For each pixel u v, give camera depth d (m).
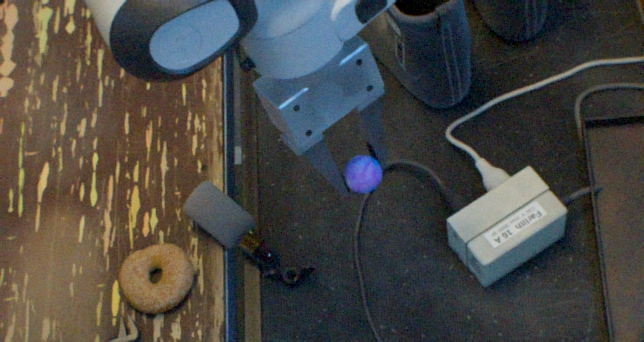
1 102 1.456
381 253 1.276
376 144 1.021
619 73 1.317
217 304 1.276
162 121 1.397
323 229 1.303
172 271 1.272
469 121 1.327
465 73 1.288
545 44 1.353
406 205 1.296
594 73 1.324
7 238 1.366
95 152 1.395
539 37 1.359
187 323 1.273
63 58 1.468
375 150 1.026
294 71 0.883
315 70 0.886
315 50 0.872
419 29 1.181
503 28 1.330
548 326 1.203
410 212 1.291
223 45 0.821
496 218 1.196
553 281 1.224
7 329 1.313
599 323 1.194
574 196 1.223
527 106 1.321
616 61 1.318
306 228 1.307
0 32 1.506
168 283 1.269
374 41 1.349
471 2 1.398
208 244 1.311
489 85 1.343
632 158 1.251
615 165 1.251
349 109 0.955
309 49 0.869
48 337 1.298
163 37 0.800
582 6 1.366
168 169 1.365
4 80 1.470
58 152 1.406
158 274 1.306
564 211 1.186
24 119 1.437
